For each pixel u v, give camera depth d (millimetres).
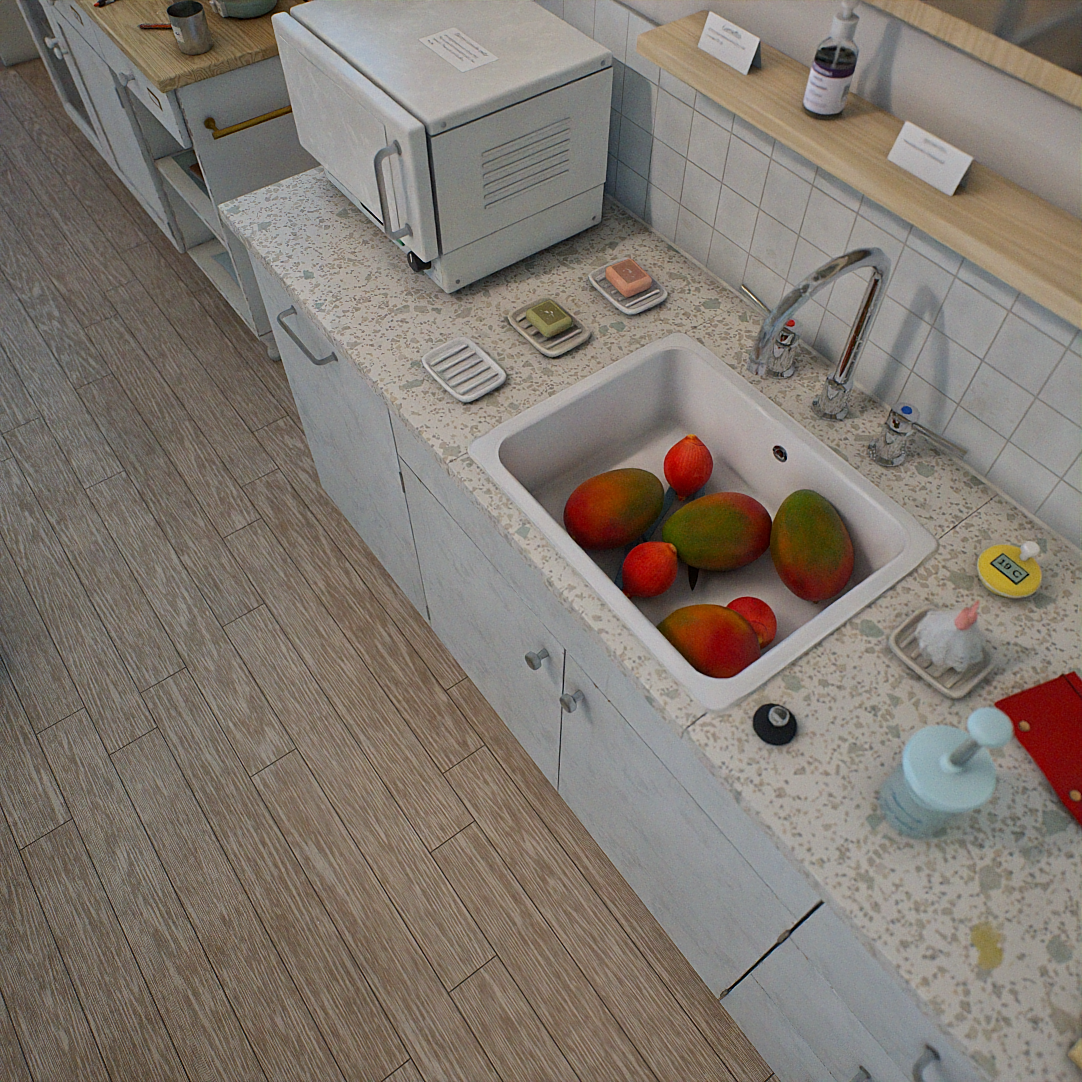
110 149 2681
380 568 2091
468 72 1189
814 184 1142
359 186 1324
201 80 1832
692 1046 1529
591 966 1601
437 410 1224
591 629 1037
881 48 985
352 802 1771
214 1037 1535
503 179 1253
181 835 1733
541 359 1282
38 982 1584
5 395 2411
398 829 1741
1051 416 1029
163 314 2600
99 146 2810
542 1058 1518
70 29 2286
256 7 1905
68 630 1994
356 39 1240
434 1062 1514
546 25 1264
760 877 1053
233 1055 1520
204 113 1890
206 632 1992
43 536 2142
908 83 979
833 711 969
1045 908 852
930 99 968
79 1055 1519
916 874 870
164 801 1772
